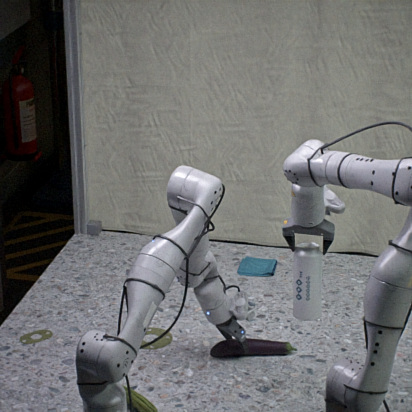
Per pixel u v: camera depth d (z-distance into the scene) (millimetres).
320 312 2666
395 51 3274
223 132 3495
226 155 3523
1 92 5350
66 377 2890
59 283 3363
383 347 2205
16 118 5328
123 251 3561
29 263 5246
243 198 3566
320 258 2637
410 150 3380
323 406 2769
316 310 2653
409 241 2197
